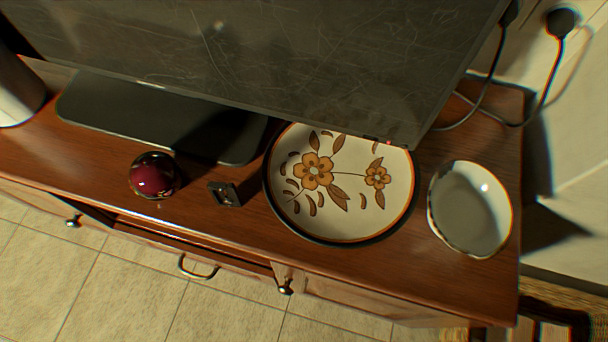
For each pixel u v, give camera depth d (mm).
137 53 518
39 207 919
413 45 362
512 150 616
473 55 353
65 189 589
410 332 983
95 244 1092
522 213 647
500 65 657
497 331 884
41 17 505
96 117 630
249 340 977
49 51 586
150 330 988
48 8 481
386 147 602
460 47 348
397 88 427
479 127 636
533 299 954
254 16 390
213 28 425
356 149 605
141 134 614
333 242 525
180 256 887
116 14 453
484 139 625
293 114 546
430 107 440
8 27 555
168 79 559
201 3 394
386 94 442
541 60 621
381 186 575
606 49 509
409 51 371
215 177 597
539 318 940
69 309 1011
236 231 557
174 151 605
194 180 594
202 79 531
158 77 562
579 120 533
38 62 707
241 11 388
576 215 597
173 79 554
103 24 479
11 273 1054
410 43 361
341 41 386
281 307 1013
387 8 333
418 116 463
